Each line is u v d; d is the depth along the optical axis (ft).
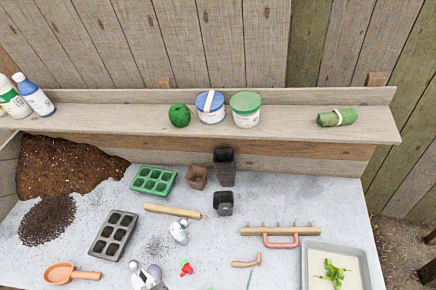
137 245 3.659
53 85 4.135
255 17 2.756
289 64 4.004
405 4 3.036
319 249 3.254
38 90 3.447
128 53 3.402
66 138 4.507
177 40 3.128
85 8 3.051
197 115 3.212
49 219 4.037
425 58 3.389
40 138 4.522
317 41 3.623
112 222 3.858
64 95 3.709
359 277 2.987
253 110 2.709
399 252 5.646
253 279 3.152
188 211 3.734
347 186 3.773
